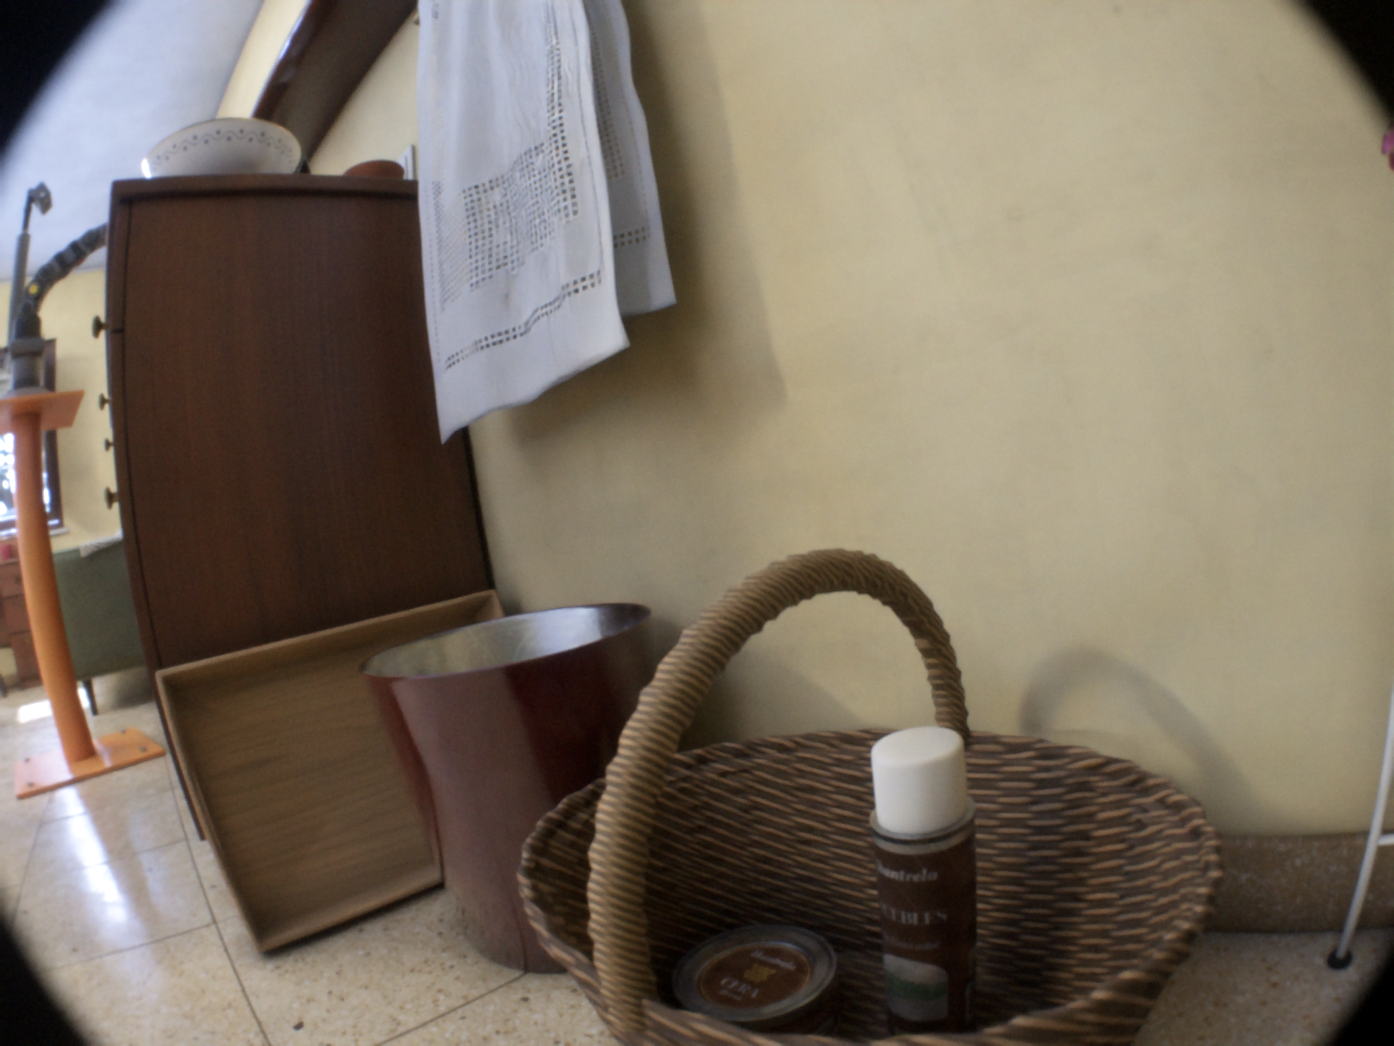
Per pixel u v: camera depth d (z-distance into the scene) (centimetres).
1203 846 24.2
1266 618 34.3
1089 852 34.9
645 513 70.5
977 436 46.8
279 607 70.8
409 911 62.8
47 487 286.0
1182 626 38.5
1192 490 37.0
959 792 33.8
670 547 69.0
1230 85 28.5
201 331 64.4
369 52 100.6
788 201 53.4
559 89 54.9
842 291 51.9
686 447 65.4
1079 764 37.3
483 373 68.5
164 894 62.1
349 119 113.9
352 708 73.3
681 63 57.6
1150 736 40.6
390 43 99.5
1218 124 30.1
